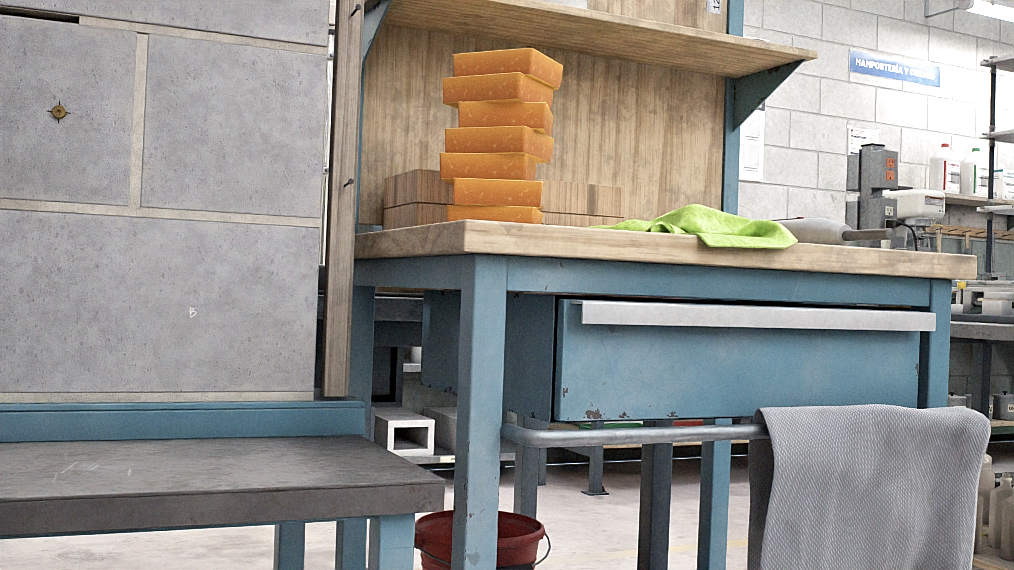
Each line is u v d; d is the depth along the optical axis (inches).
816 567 39.81
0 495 29.95
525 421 84.83
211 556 111.32
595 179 59.71
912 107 217.73
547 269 38.44
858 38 210.87
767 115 200.69
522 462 84.81
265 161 43.84
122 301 41.39
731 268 42.12
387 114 54.21
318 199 44.86
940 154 213.07
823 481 40.15
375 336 58.52
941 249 221.93
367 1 49.51
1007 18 206.73
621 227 46.00
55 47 40.16
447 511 71.64
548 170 58.38
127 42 41.33
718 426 38.99
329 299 44.96
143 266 41.73
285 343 44.30
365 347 52.58
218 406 42.87
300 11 44.40
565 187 51.36
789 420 40.04
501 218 43.28
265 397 43.99
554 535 127.66
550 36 55.04
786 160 202.86
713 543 62.20
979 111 226.79
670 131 61.93
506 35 55.18
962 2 201.87
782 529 39.15
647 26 52.55
